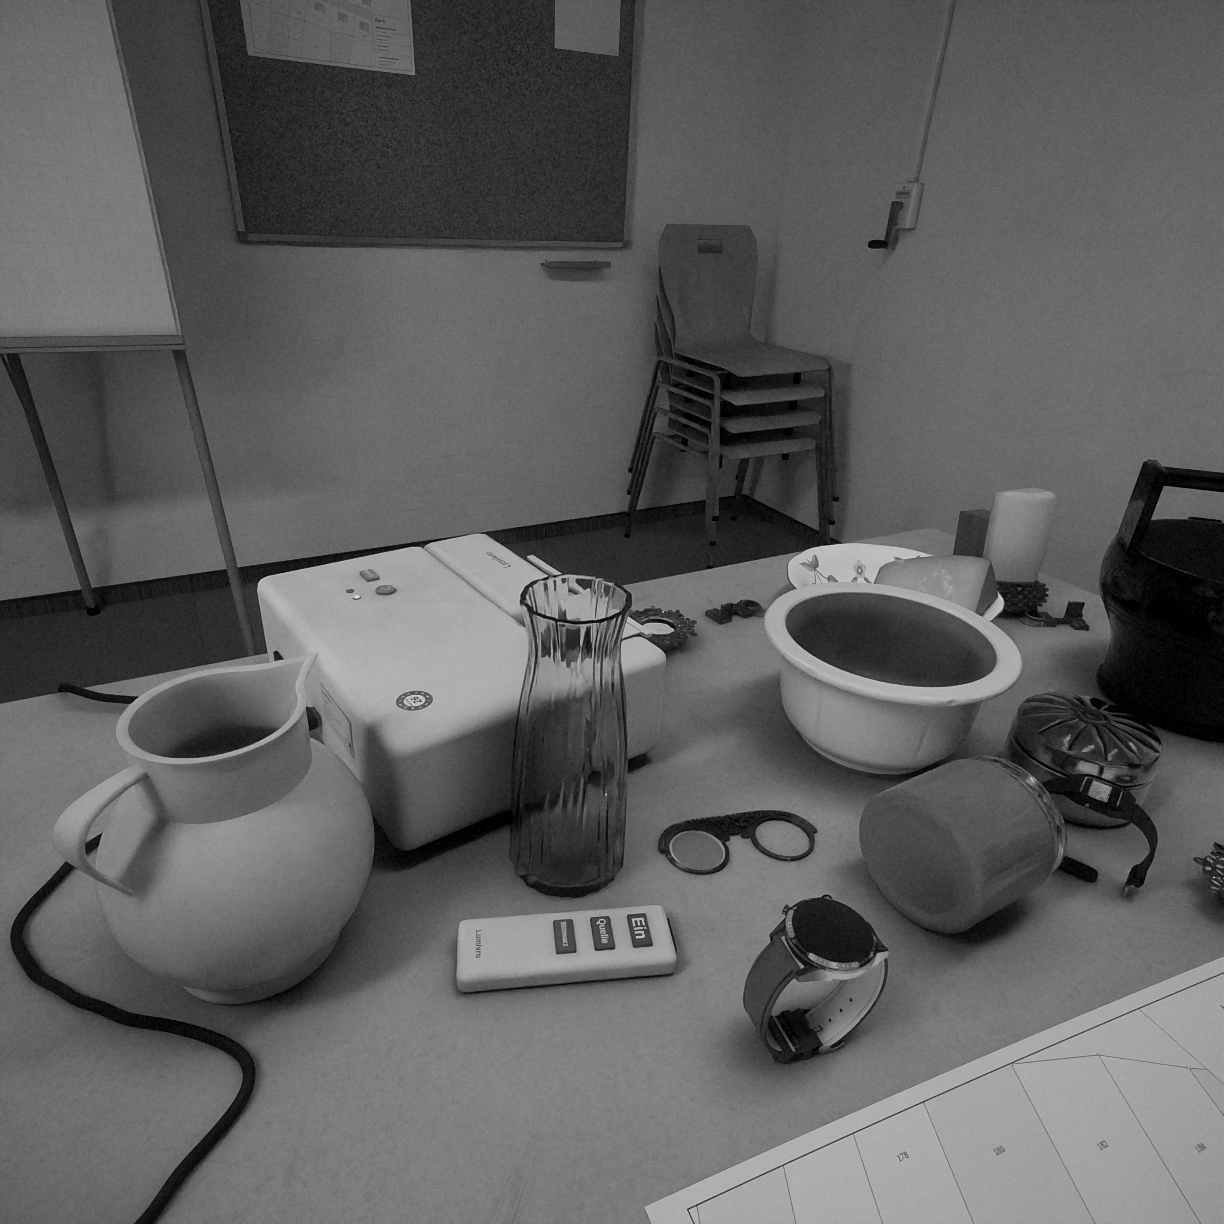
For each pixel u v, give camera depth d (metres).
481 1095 0.423
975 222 2.309
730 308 2.838
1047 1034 0.469
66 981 0.476
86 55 1.618
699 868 0.570
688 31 2.557
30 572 2.341
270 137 2.159
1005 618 0.939
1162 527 0.782
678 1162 0.399
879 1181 0.395
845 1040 0.459
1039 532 0.906
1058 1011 0.483
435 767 0.531
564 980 0.478
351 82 2.191
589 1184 0.389
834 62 2.648
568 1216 0.377
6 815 0.595
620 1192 0.386
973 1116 0.425
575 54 2.416
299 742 0.432
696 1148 0.405
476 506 2.893
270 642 0.720
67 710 0.711
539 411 2.852
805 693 0.653
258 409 2.432
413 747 0.516
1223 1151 0.418
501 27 2.300
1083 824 0.625
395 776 0.520
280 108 2.144
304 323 2.392
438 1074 0.432
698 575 1.015
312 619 0.648
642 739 0.647
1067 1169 0.405
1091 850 0.604
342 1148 0.399
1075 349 2.126
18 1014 0.458
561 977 0.477
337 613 0.659
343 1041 0.447
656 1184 0.390
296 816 0.428
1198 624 0.679
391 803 0.532
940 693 0.589
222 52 2.047
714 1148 0.405
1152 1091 0.443
